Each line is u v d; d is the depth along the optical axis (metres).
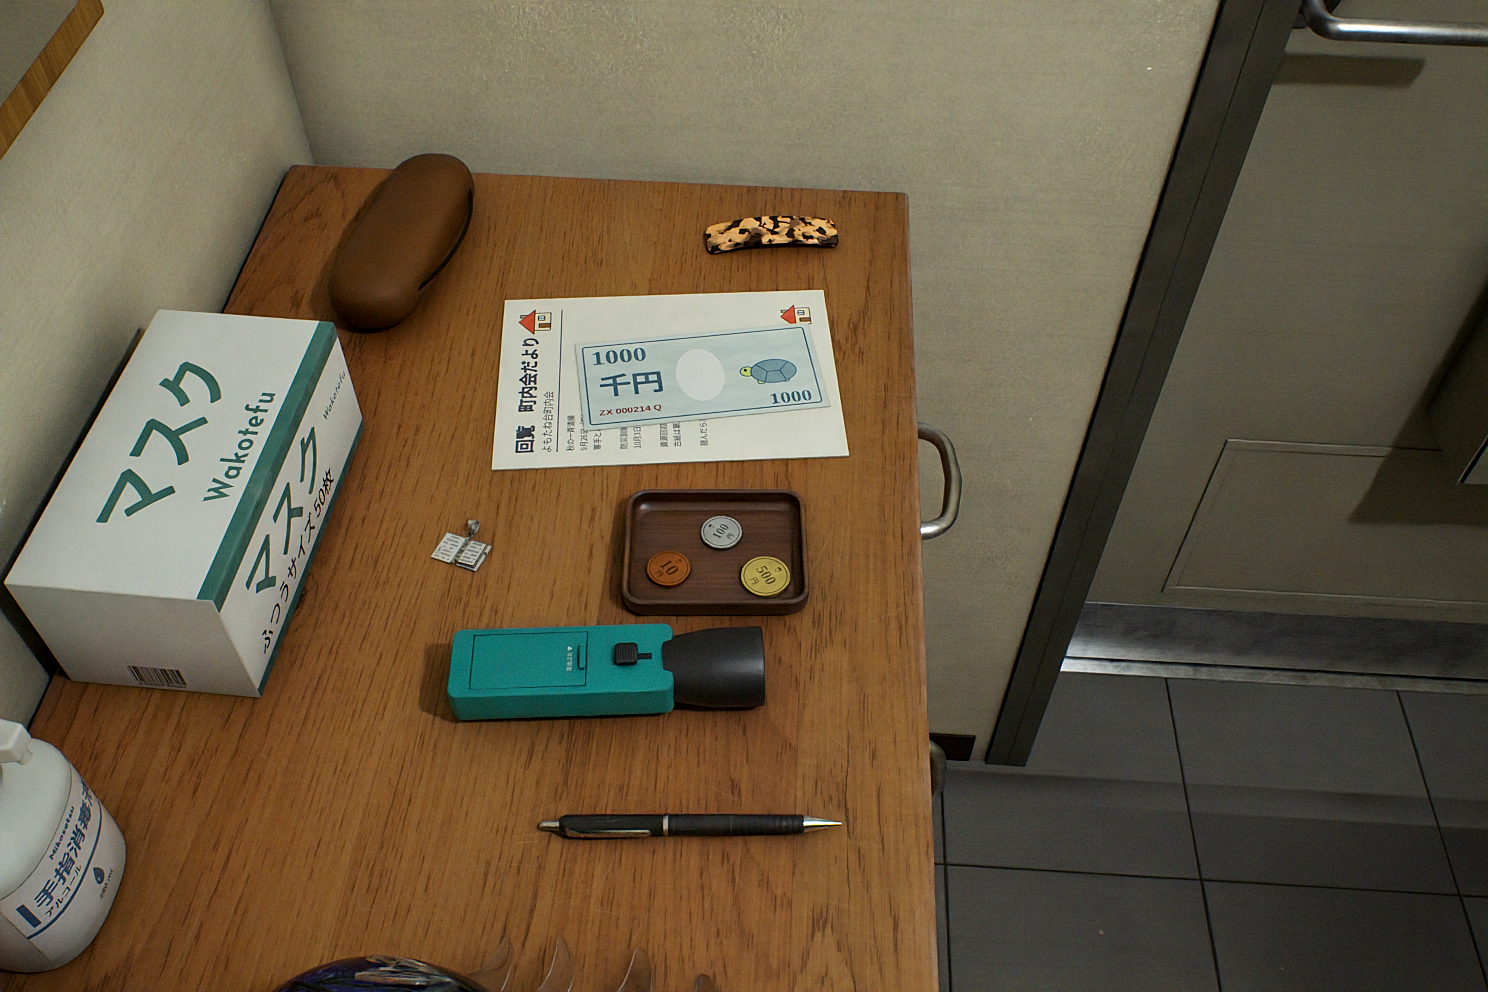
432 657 0.687
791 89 0.948
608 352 0.833
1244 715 1.710
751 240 0.894
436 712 0.666
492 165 1.014
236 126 0.877
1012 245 1.043
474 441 0.785
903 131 0.970
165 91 0.777
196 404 0.685
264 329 0.722
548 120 0.980
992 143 0.973
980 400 1.177
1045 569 1.358
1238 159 0.964
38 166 0.650
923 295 1.088
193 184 0.819
